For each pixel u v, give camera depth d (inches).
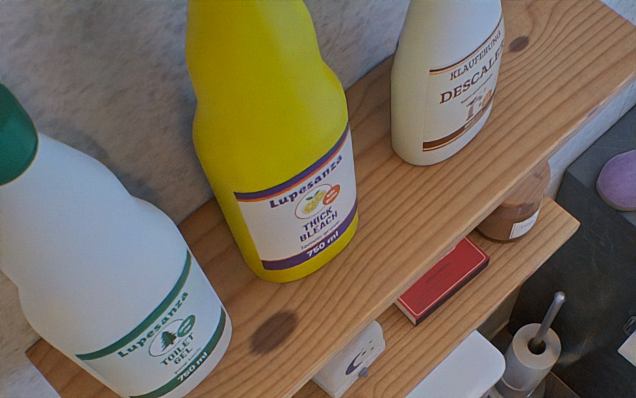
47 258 11.90
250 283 20.08
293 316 19.76
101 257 12.82
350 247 20.47
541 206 34.38
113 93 15.55
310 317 19.75
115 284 13.54
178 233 14.87
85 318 13.57
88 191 11.83
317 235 18.47
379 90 22.28
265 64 12.87
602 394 72.23
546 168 30.73
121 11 14.19
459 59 17.70
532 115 22.01
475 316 32.48
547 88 22.36
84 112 15.31
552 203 34.44
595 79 22.49
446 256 32.50
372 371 31.59
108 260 13.02
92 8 13.63
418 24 16.78
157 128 17.37
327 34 19.75
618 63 22.72
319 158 15.79
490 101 20.93
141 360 15.83
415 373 31.57
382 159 21.44
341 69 21.46
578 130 22.40
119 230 12.86
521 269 33.27
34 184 10.81
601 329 62.74
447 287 32.00
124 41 14.78
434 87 18.10
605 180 47.84
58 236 11.74
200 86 13.16
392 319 32.40
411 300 31.78
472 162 21.43
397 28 22.13
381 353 31.86
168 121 17.49
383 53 22.55
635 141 50.74
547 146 21.64
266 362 19.31
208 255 20.36
